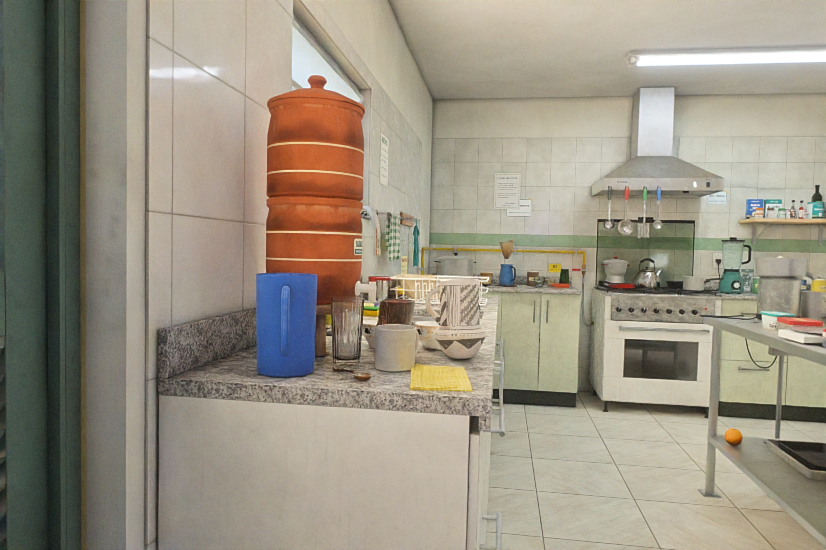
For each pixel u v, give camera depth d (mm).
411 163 3790
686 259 4588
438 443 959
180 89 1083
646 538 2304
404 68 3472
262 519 1012
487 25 3234
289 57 1618
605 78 4153
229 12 1264
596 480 2885
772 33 3252
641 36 3343
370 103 2623
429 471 963
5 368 856
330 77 2177
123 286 957
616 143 4633
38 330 914
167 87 1041
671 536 2326
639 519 2469
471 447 955
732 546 2257
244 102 1349
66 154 928
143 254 999
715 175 4091
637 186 4145
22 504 893
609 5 2938
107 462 975
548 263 4752
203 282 1188
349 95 2440
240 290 1358
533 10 3020
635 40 3407
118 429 969
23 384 888
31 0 882
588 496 2692
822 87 4246
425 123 4448
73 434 962
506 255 4447
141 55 977
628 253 4653
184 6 1088
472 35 3389
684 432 3708
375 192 2753
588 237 4695
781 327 2228
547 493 2714
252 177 1404
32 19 884
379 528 980
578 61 3801
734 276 4160
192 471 1028
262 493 1010
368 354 1314
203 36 1159
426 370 1139
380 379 1063
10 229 856
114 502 976
